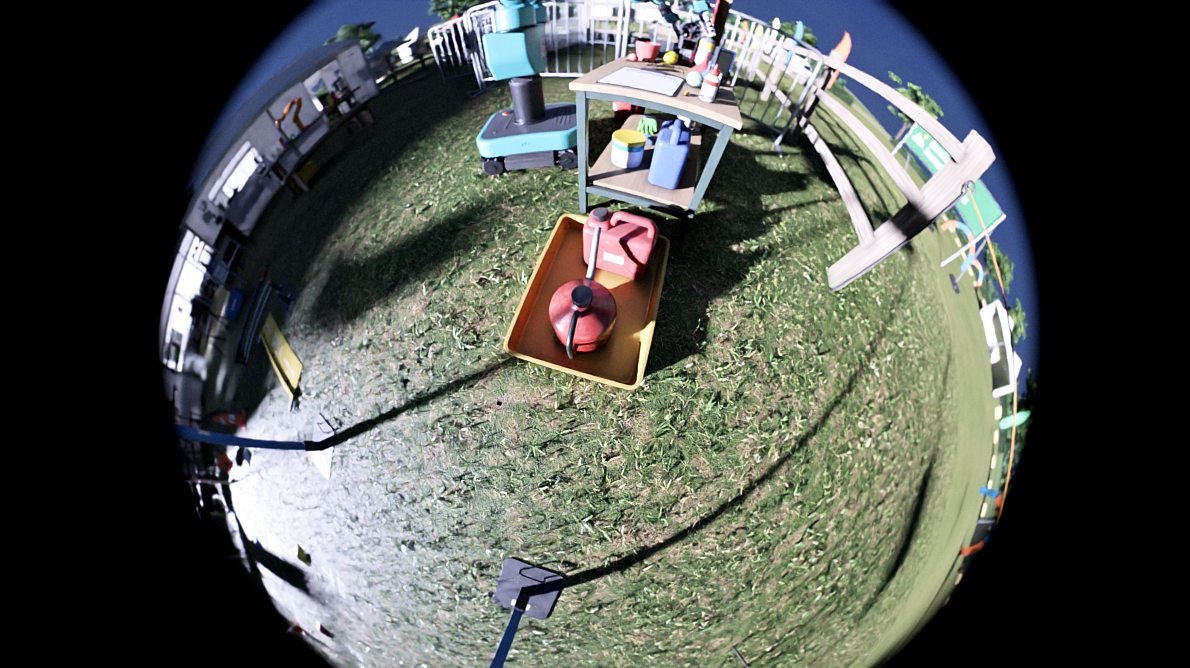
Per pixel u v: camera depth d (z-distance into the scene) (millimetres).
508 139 913
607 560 601
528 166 1095
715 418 784
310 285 881
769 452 731
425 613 405
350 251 974
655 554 618
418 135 1405
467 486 672
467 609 465
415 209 1028
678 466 730
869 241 676
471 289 906
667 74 542
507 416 764
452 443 718
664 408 793
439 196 1089
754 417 765
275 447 323
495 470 701
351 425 685
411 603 413
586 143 702
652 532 649
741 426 775
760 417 785
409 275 922
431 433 722
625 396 802
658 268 935
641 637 458
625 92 473
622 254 804
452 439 723
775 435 751
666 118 1451
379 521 556
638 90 462
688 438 761
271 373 663
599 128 1312
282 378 656
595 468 723
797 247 1073
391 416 724
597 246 699
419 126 1484
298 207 1216
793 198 1216
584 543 631
